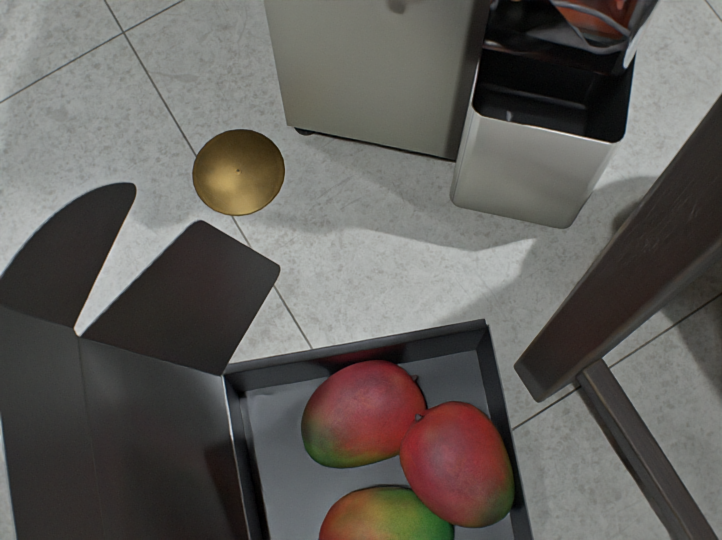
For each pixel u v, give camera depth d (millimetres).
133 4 1148
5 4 1150
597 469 1013
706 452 1017
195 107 1114
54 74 1125
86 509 638
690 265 525
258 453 1014
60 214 616
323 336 1048
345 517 917
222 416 897
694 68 1131
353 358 962
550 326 830
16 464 570
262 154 1097
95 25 1141
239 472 908
